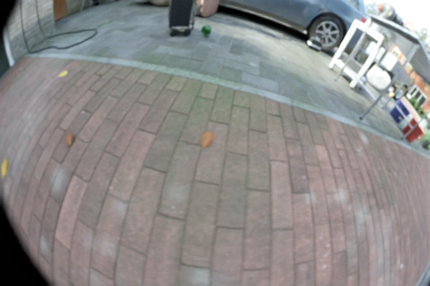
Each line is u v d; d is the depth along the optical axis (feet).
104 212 0.673
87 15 3.801
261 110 1.954
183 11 2.535
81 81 1.347
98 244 0.480
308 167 1.524
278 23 9.642
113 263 0.441
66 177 0.645
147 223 0.773
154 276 0.514
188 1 2.402
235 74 2.402
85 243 0.417
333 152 1.807
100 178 0.825
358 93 4.213
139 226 0.734
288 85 2.684
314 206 1.210
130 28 2.927
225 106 1.815
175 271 0.602
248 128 1.695
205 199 1.046
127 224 0.704
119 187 0.858
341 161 1.732
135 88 1.590
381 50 8.256
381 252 0.808
